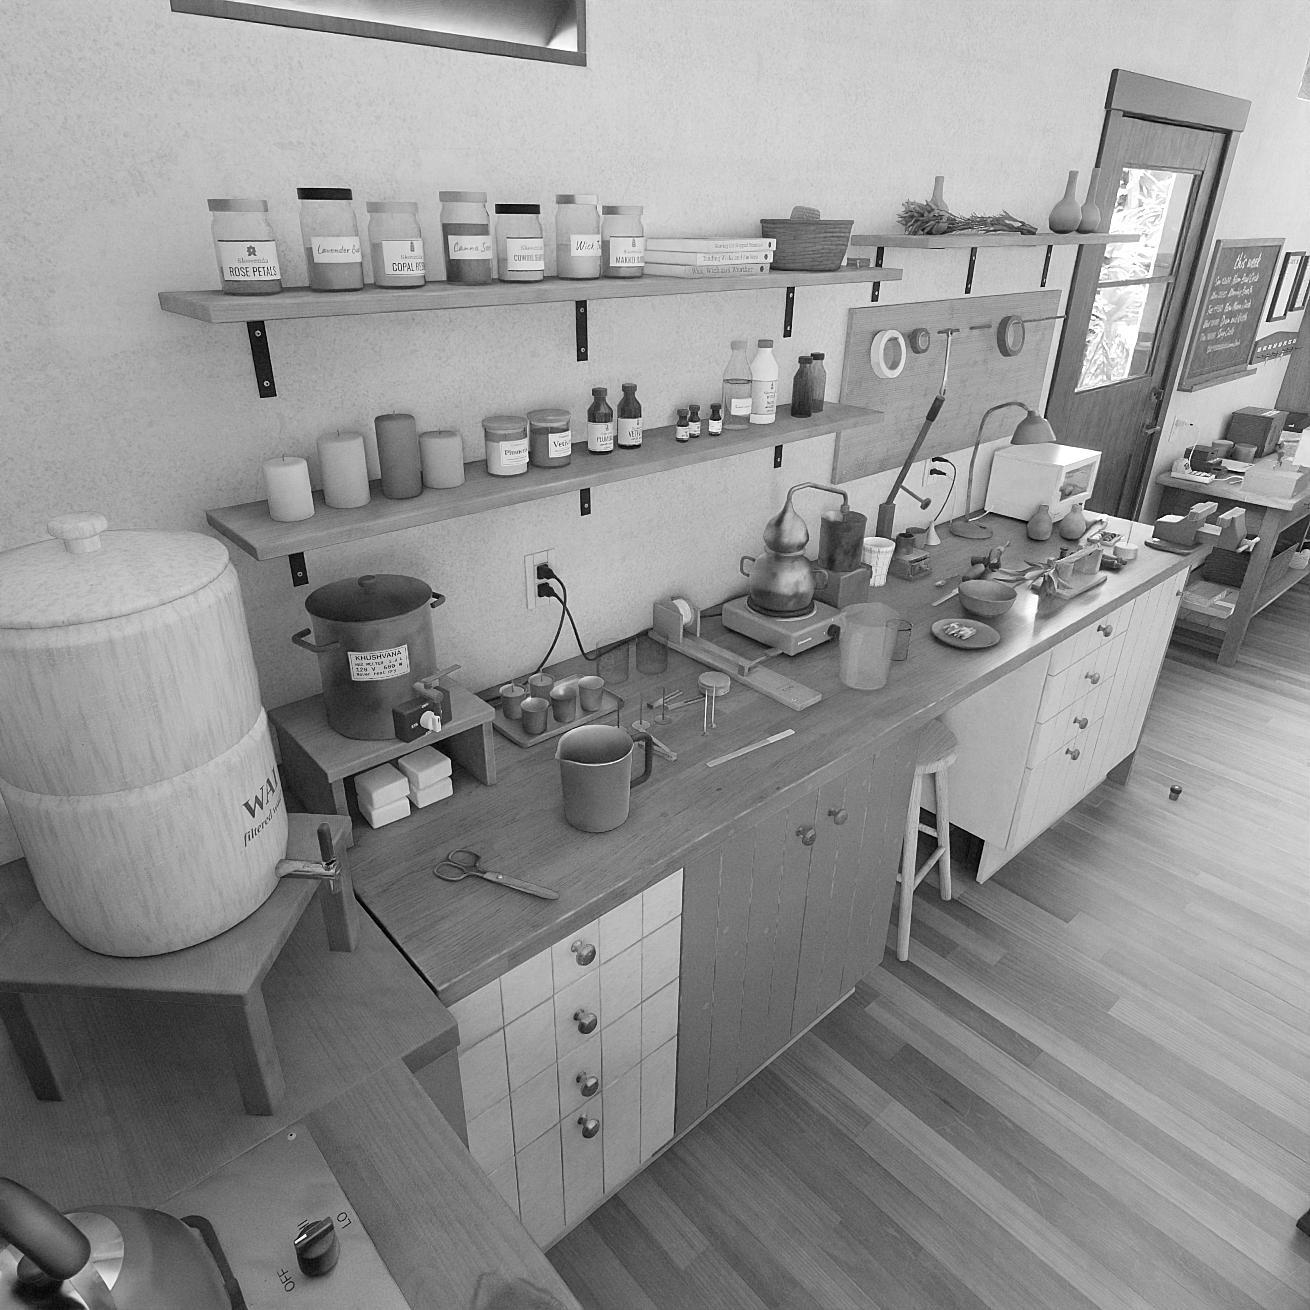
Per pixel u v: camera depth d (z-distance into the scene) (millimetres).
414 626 1292
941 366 2440
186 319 1214
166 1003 1069
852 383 2203
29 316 1099
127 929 850
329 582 1482
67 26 1032
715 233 1779
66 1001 1070
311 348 1336
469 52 1350
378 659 1272
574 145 1510
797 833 1635
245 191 1209
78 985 855
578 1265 1651
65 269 1107
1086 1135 1896
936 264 2302
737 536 2141
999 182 2365
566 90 1467
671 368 1822
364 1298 777
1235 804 2972
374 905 1223
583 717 1678
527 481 1467
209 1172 883
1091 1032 2135
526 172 1469
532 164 1471
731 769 1531
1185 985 2269
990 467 2862
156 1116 936
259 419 1321
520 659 1817
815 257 1743
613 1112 1542
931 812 2914
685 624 1975
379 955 1141
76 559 781
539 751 1575
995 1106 1955
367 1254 809
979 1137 1889
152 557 800
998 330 2520
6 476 1139
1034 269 2631
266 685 1470
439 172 1374
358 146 1284
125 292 1157
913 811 2215
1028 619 2114
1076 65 2419
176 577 784
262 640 1439
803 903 1752
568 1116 1453
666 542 1985
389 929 1183
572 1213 1565
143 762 788
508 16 1425
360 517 1287
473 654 1733
